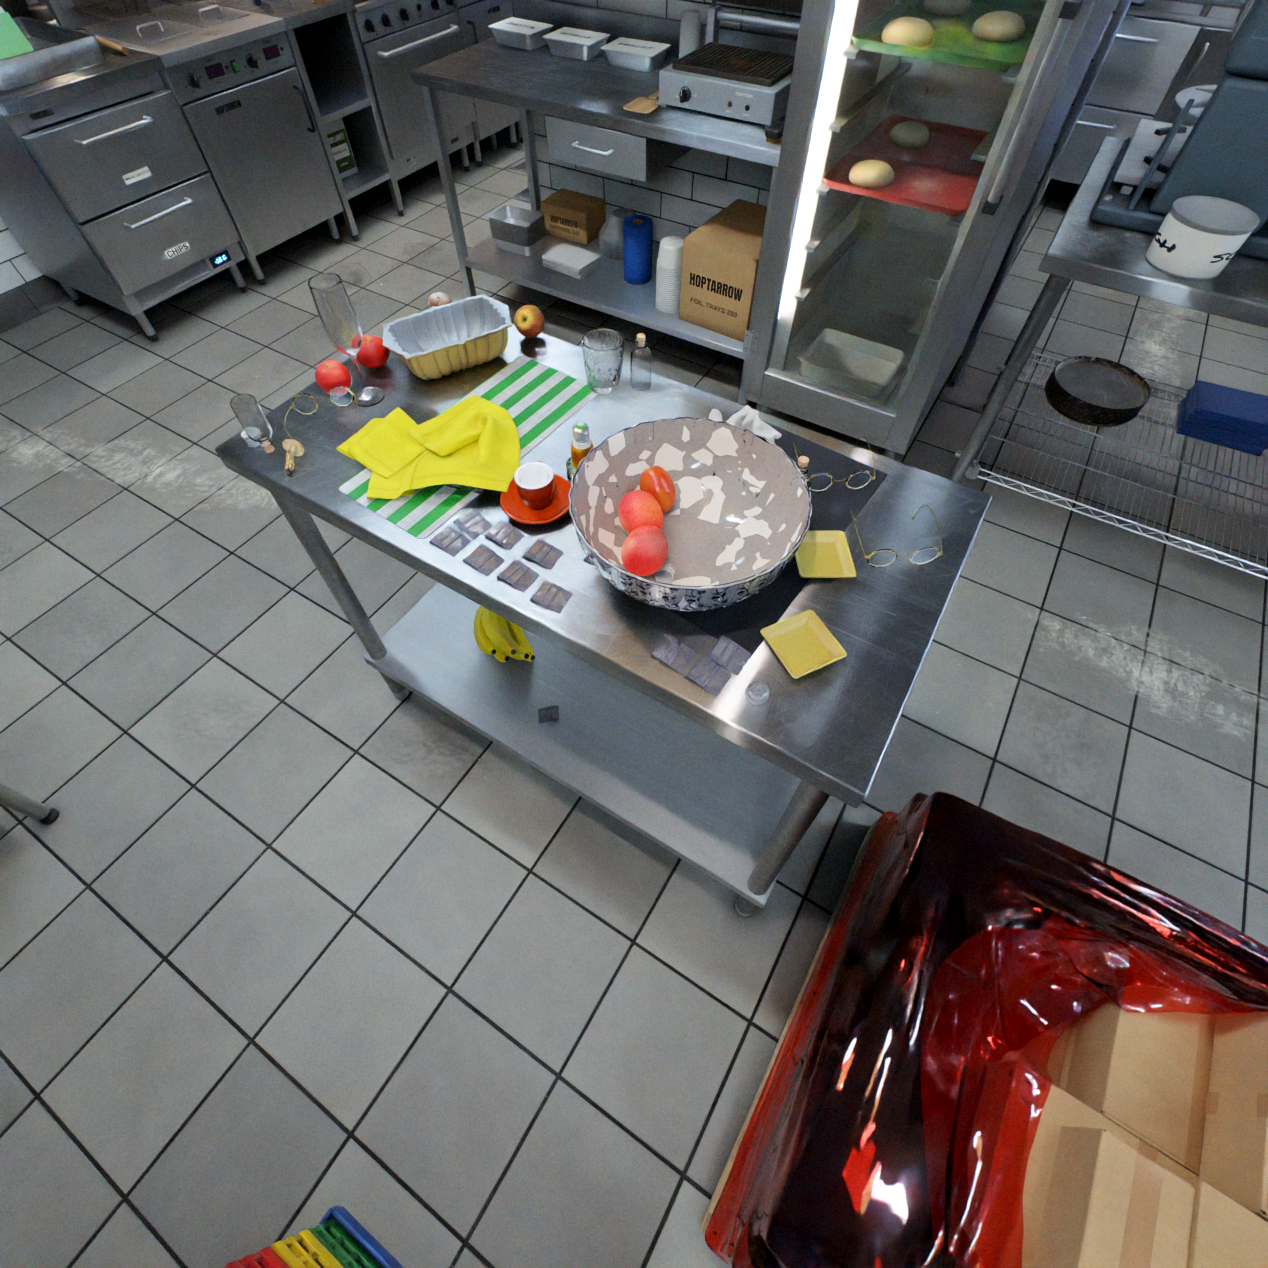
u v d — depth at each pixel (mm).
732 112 2000
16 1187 1256
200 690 1894
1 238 2883
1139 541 2209
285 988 1449
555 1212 1229
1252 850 1610
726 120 2036
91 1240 1212
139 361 2863
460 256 2865
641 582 792
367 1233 1126
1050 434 2537
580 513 913
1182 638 1978
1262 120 1352
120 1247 1205
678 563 955
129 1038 1396
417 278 3270
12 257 2939
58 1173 1267
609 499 979
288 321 3045
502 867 1598
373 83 3215
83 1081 1352
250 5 2878
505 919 1529
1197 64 2945
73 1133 1303
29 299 3052
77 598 2095
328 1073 1358
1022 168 1514
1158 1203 780
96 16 2717
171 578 2141
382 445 1113
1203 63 2963
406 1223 1222
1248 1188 797
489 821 1665
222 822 1668
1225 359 2821
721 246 2291
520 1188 1250
